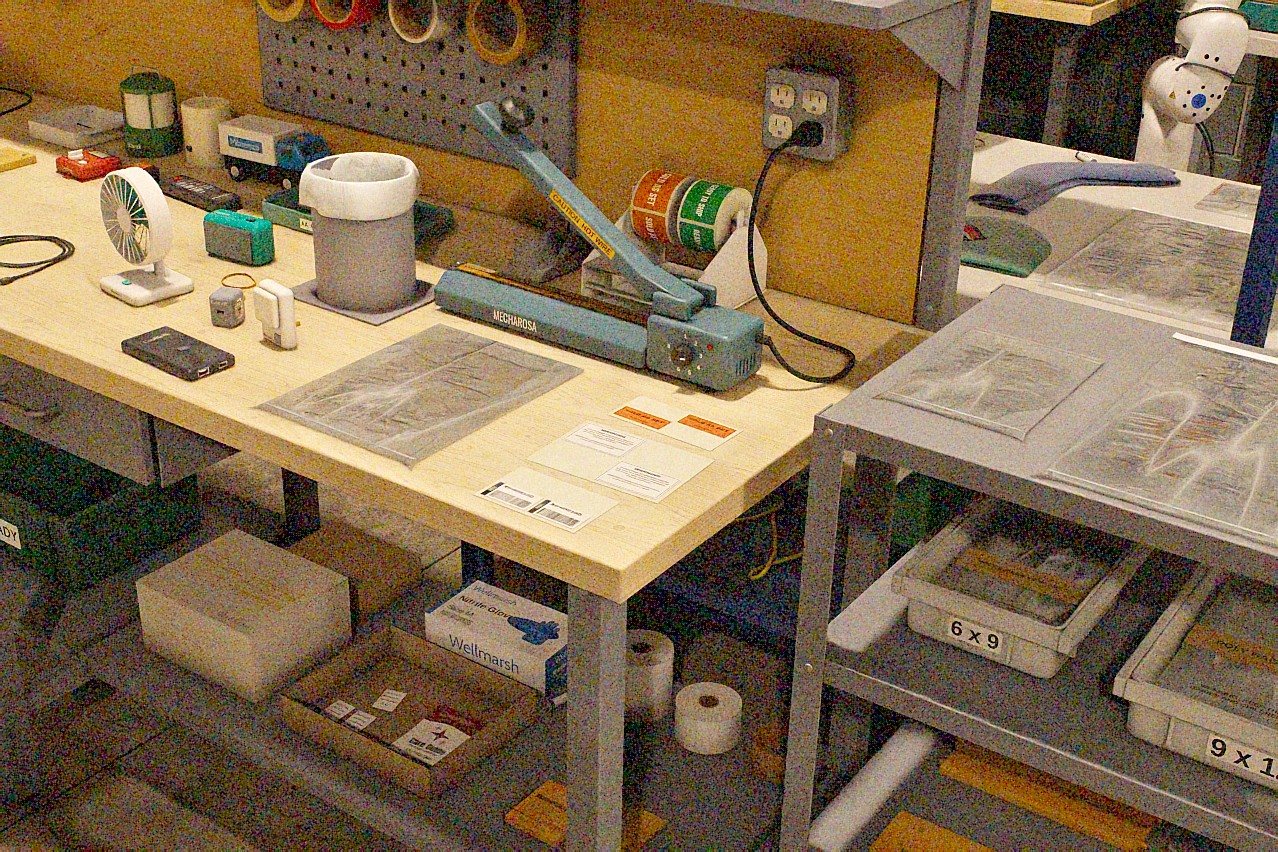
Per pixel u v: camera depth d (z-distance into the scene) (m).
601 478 1.663
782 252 2.130
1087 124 4.717
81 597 2.713
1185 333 1.800
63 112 2.740
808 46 1.999
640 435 1.758
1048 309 1.854
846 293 2.096
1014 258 2.268
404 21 2.290
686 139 2.155
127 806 2.540
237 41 2.593
